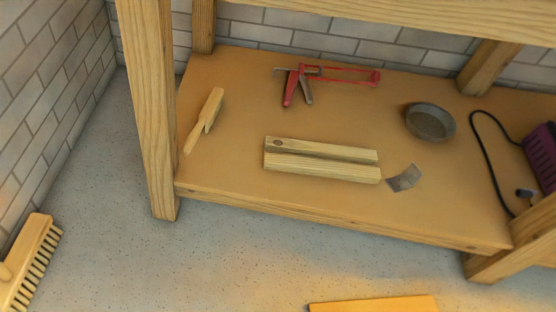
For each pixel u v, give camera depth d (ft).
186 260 3.376
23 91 3.064
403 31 3.920
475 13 1.536
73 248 3.406
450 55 4.025
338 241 3.554
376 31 3.980
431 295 3.227
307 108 3.716
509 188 3.193
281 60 4.191
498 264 3.029
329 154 3.244
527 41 1.583
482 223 2.965
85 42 4.010
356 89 3.928
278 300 3.185
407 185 3.159
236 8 4.095
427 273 3.389
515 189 3.189
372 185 3.155
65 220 3.580
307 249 3.489
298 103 3.756
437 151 3.426
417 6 1.561
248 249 3.466
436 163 3.335
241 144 3.384
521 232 2.811
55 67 3.492
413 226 2.922
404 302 3.180
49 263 3.309
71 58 3.765
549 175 3.111
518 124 3.695
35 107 3.276
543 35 1.550
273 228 3.613
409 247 3.544
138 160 4.068
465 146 3.479
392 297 3.208
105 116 4.464
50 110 3.533
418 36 3.930
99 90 4.595
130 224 3.580
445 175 3.254
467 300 3.250
